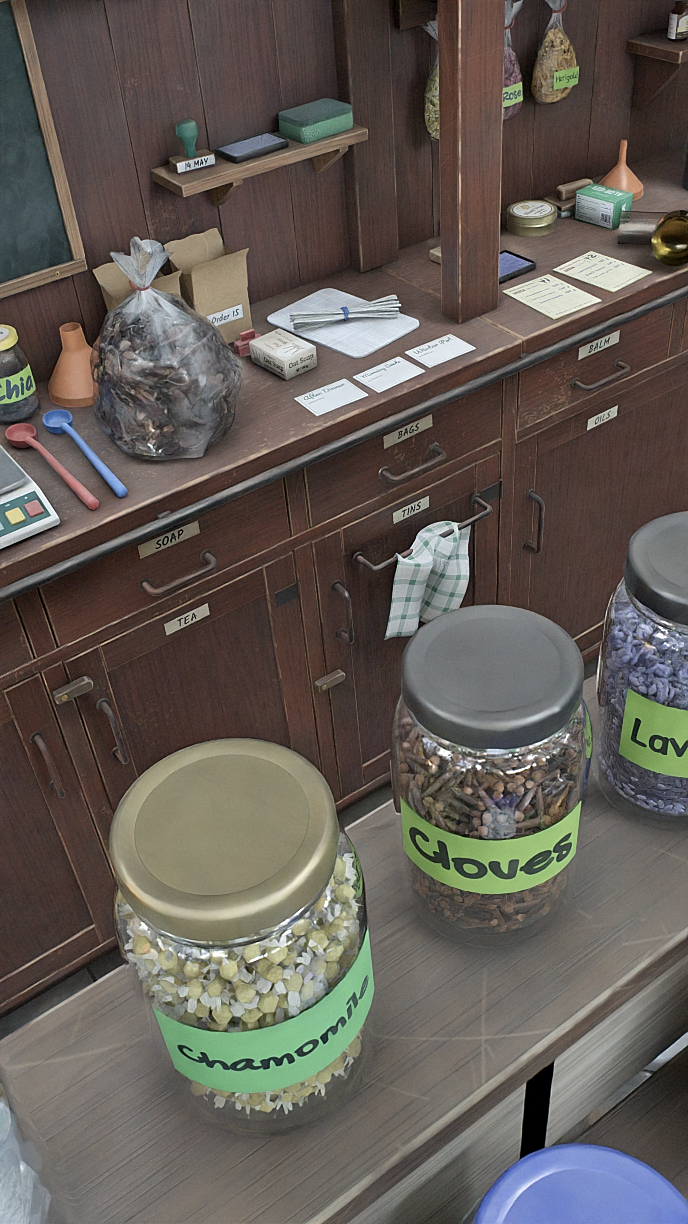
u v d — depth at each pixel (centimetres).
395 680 190.7
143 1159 38.2
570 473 190.2
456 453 168.5
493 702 36.1
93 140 147.5
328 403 150.5
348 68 160.7
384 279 179.4
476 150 150.0
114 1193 37.4
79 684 146.4
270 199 167.9
